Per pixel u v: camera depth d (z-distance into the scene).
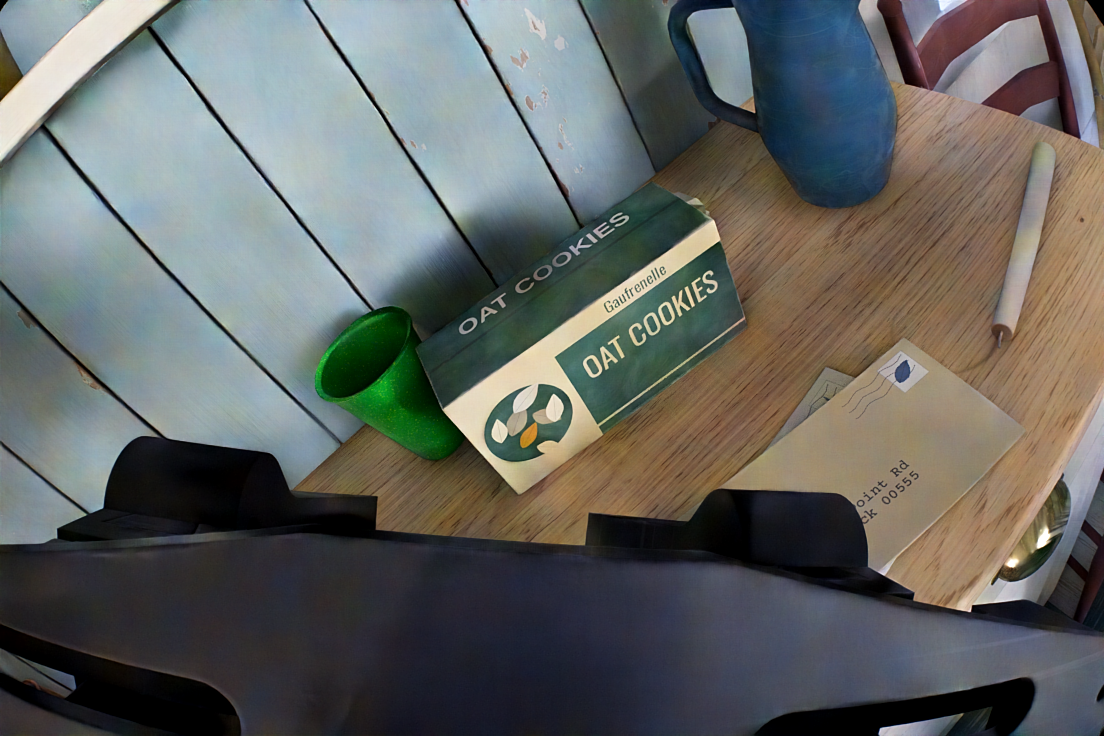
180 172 0.429
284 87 0.443
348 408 0.469
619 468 0.456
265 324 0.513
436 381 0.431
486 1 0.492
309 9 0.427
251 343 0.513
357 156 0.496
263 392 0.535
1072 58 1.195
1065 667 0.052
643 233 0.437
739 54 0.647
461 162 0.544
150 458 0.083
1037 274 0.399
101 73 0.366
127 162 0.404
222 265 0.474
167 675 0.057
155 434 0.496
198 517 0.080
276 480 0.094
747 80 0.667
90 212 0.403
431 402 0.492
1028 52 1.036
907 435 0.374
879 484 0.364
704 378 0.474
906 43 0.615
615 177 0.633
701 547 0.101
